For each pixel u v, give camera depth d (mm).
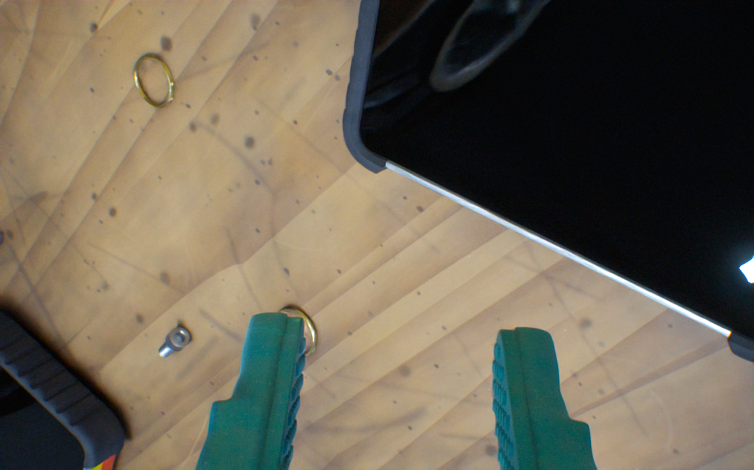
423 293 603
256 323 246
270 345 237
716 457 530
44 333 842
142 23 661
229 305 703
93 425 793
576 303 547
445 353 609
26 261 823
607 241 482
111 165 725
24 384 806
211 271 702
